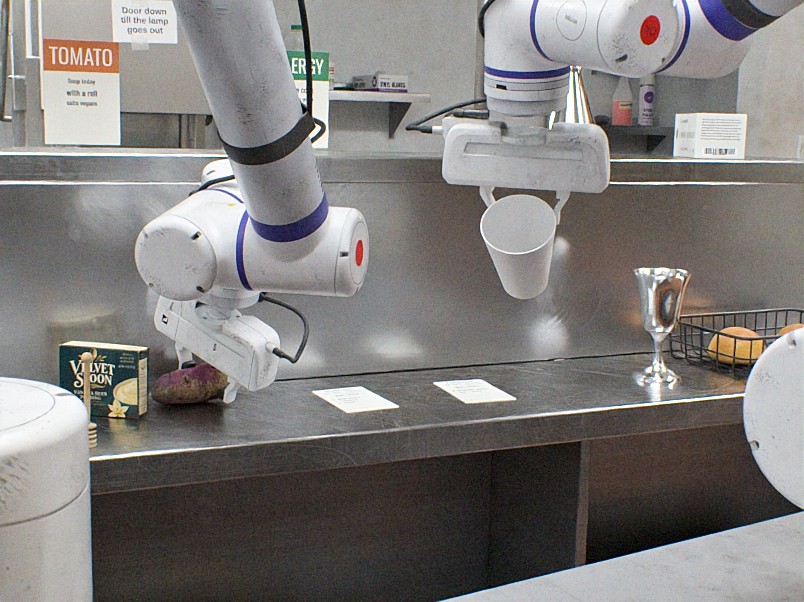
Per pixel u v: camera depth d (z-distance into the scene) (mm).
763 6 1108
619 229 1791
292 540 1627
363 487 1662
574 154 1267
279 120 1035
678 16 1138
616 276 1803
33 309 1435
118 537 1519
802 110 3754
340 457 1326
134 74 3228
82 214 1442
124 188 1459
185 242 1179
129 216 1468
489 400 1495
